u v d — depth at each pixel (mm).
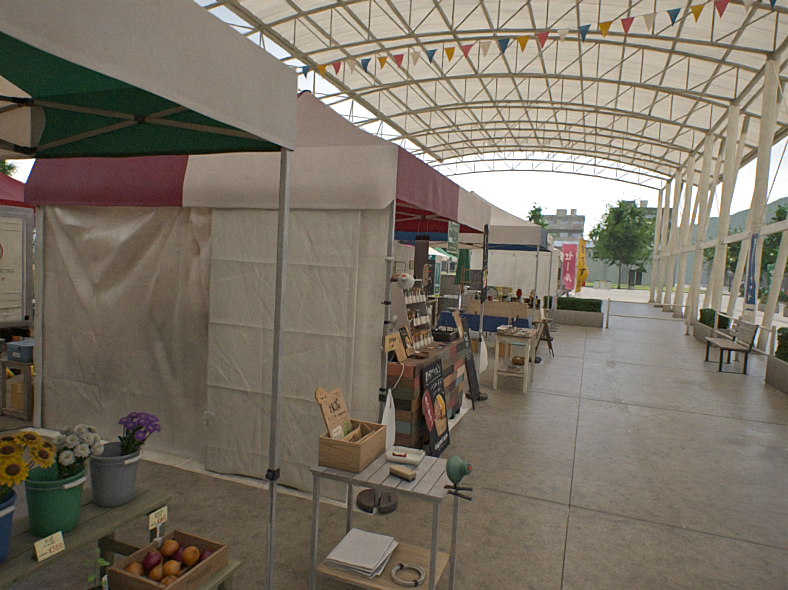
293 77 2009
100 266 3949
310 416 3316
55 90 2476
